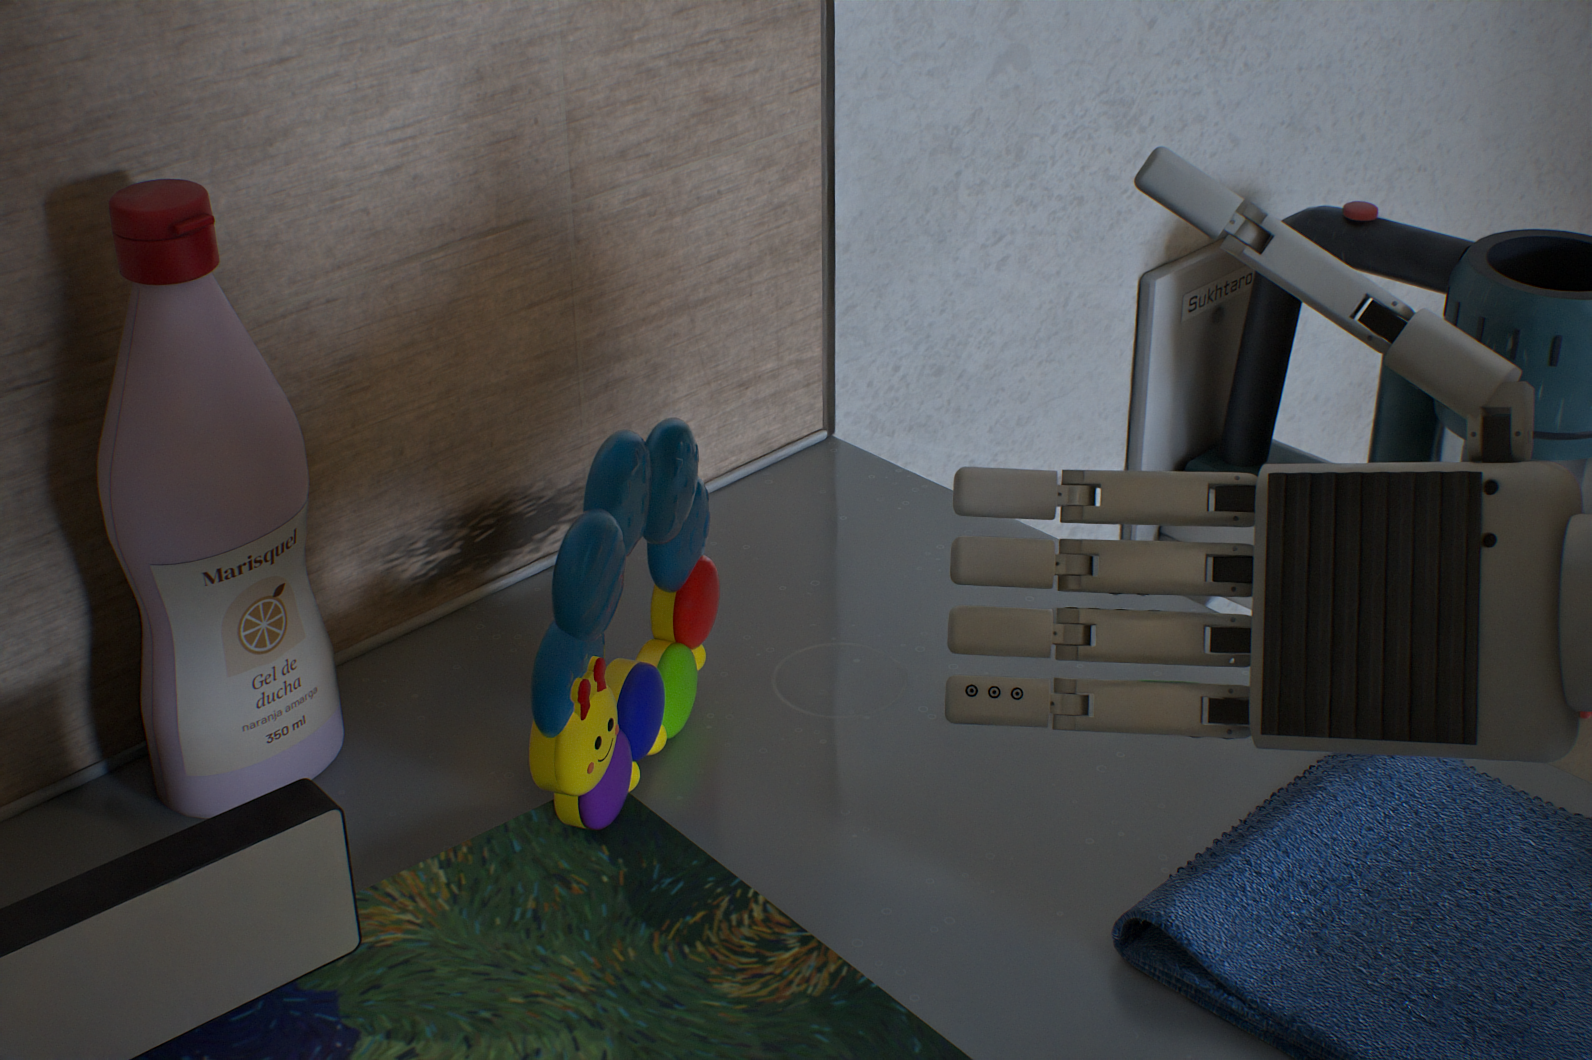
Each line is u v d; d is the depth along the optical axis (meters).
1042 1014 0.678
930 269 1.048
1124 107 1.112
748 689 0.834
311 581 0.831
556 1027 0.669
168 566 0.714
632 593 0.895
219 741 0.749
